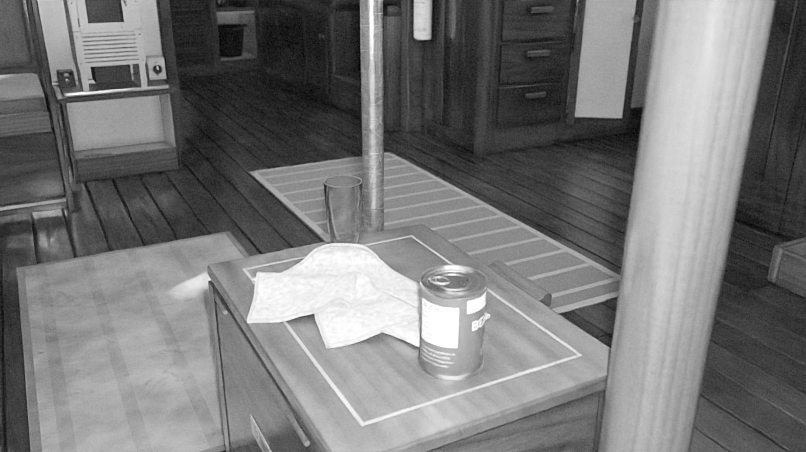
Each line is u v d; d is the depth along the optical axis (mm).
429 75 3685
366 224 1328
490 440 811
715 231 650
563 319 977
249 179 3075
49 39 3027
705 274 665
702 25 585
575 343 919
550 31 3361
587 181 3069
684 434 737
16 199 2610
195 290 2092
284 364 871
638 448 743
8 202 2601
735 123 613
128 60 2962
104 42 2899
